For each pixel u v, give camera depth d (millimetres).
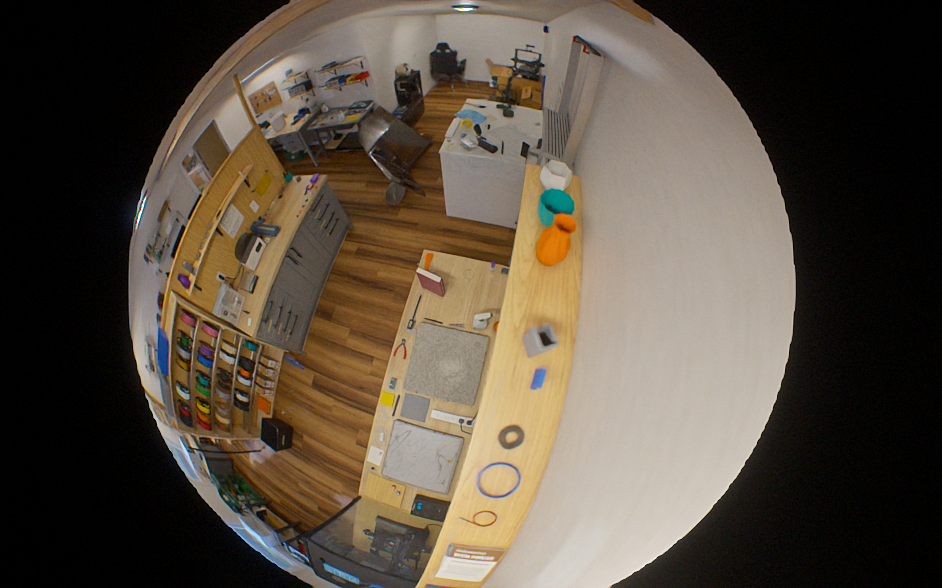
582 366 522
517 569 260
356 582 281
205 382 1072
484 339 1492
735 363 104
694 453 110
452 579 320
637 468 197
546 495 414
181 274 918
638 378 291
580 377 514
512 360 599
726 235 142
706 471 68
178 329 858
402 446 1267
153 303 1129
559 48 1302
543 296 654
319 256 2283
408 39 2435
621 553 78
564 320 630
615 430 298
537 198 769
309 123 2710
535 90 2818
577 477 337
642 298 337
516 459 509
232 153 1150
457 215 2772
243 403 1569
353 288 2536
